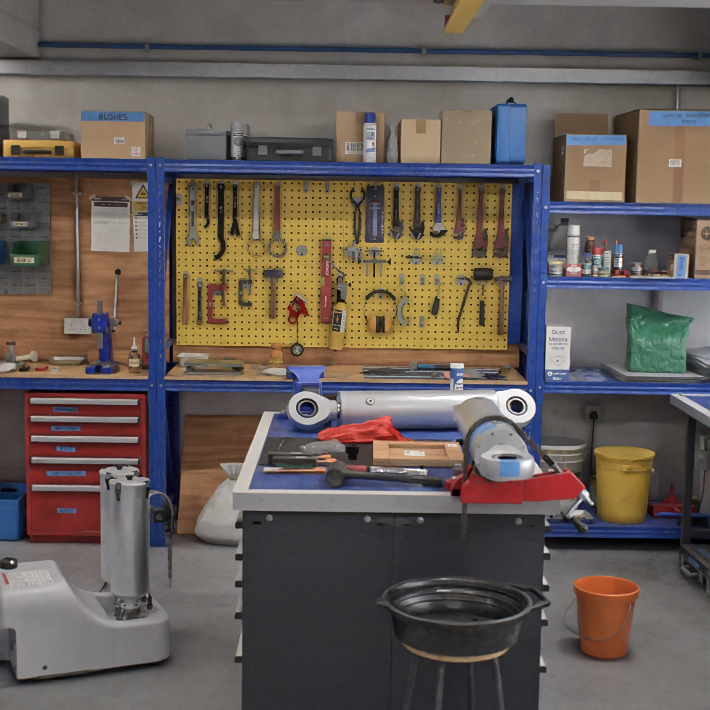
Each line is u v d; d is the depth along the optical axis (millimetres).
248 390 6355
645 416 7014
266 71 6688
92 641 4672
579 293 6924
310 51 6700
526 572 3894
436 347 6855
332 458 4360
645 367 6490
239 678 4693
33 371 6437
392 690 3940
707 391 6372
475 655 3401
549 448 6681
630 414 7012
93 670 4699
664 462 7048
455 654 3396
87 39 6734
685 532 6226
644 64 6768
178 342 6862
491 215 6765
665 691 4631
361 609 3906
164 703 4450
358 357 6878
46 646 4608
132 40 6736
